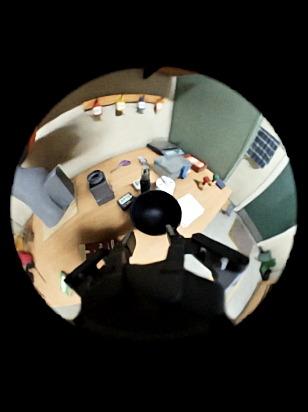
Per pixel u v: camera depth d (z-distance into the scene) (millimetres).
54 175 158
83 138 256
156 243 227
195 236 73
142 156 459
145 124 389
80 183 338
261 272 540
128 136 409
